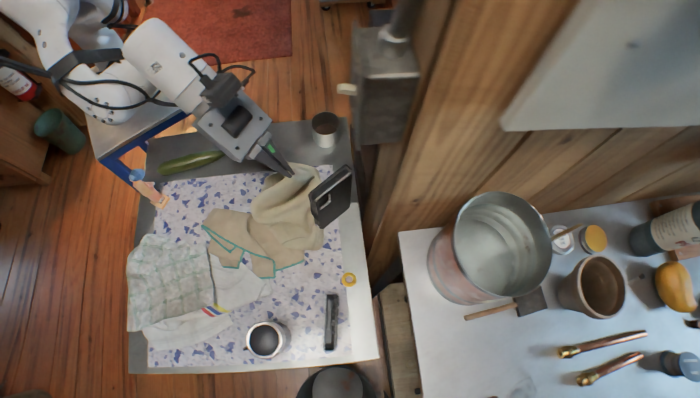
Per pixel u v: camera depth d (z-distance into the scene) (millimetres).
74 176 1560
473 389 504
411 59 257
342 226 694
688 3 134
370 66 253
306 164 747
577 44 160
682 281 521
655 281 566
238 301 609
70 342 1235
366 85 251
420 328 544
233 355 585
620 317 551
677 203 635
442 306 559
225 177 728
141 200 700
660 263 596
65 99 1466
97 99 363
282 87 1810
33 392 1099
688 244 491
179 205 698
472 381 510
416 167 367
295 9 2089
